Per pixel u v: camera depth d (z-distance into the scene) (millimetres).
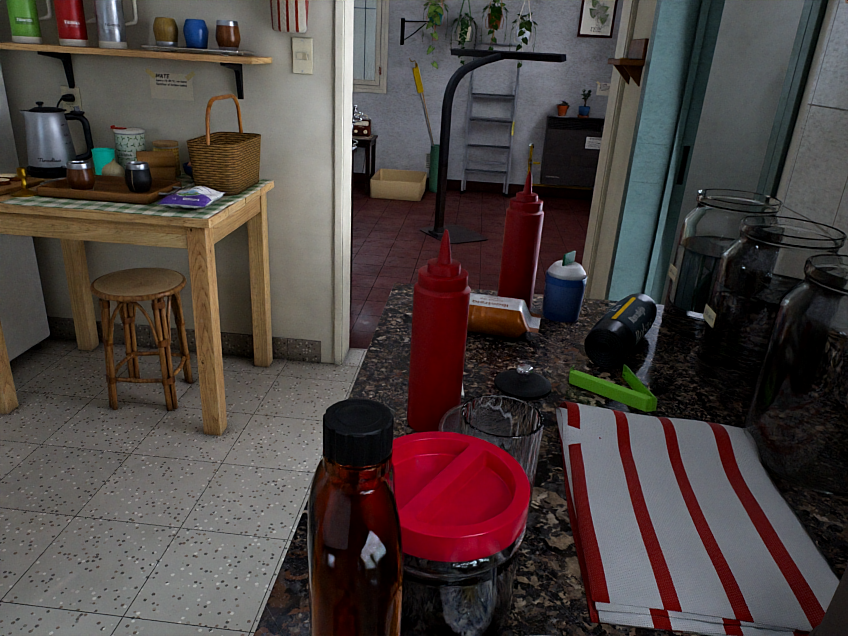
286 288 2599
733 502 572
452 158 6120
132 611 1493
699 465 620
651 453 633
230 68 2215
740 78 2150
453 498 416
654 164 1936
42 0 2270
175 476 1958
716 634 444
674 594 467
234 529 1760
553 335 908
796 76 968
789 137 986
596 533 522
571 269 931
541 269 4053
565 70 5733
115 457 2029
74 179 2005
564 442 641
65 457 2015
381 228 4761
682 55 1817
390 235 4597
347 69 2305
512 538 386
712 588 474
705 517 551
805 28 954
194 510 1822
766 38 2098
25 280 2515
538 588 475
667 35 1802
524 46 5691
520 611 455
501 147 5904
